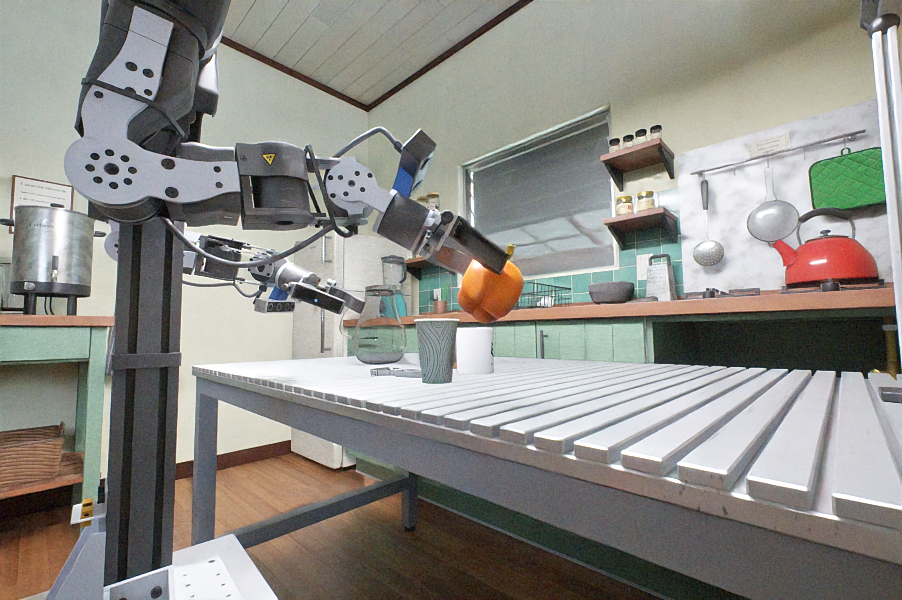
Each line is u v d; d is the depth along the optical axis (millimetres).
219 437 2422
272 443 2640
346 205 442
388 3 2321
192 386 2334
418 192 2875
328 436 599
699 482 249
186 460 2292
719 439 310
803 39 1439
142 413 447
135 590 430
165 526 455
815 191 1349
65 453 1893
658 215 1589
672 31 1744
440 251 530
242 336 2550
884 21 482
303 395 643
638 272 1794
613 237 1929
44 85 1953
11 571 1382
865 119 1316
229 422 2467
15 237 1510
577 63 2052
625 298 1671
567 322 1386
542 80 2193
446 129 2702
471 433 386
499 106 2394
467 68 2591
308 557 1448
